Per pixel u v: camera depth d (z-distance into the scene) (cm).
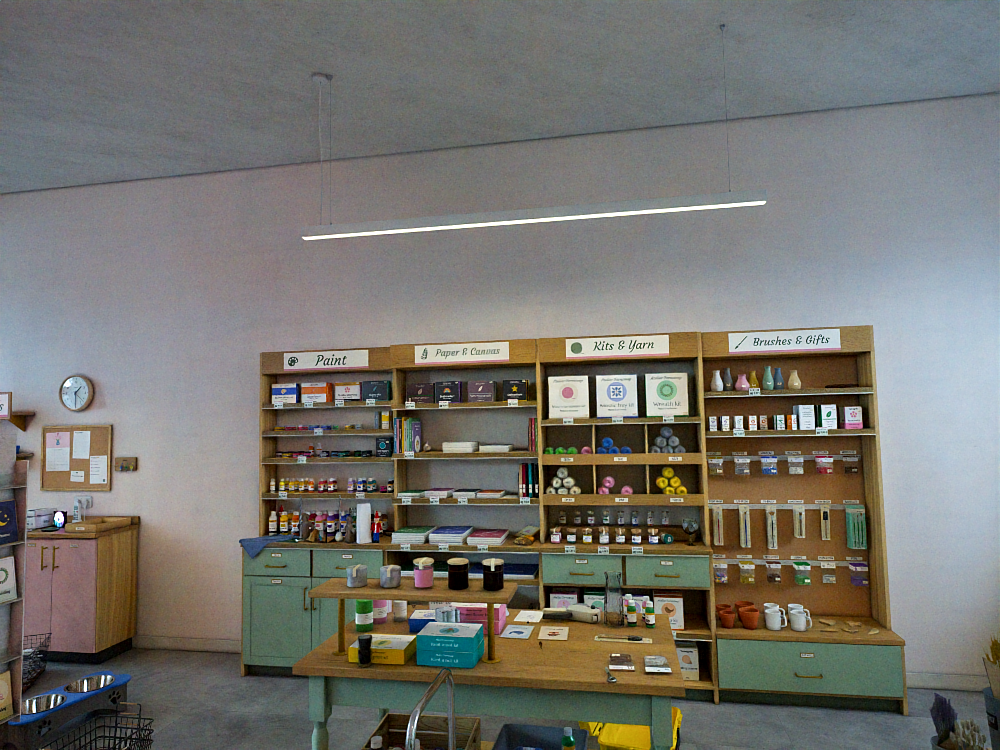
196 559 474.8
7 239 524.6
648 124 427.5
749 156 419.3
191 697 388.8
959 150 396.1
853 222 404.8
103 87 367.1
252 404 474.3
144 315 496.1
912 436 390.8
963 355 388.4
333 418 460.8
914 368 393.0
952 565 382.4
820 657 354.6
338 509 455.7
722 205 314.9
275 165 482.5
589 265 434.3
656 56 347.1
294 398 454.0
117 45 327.1
